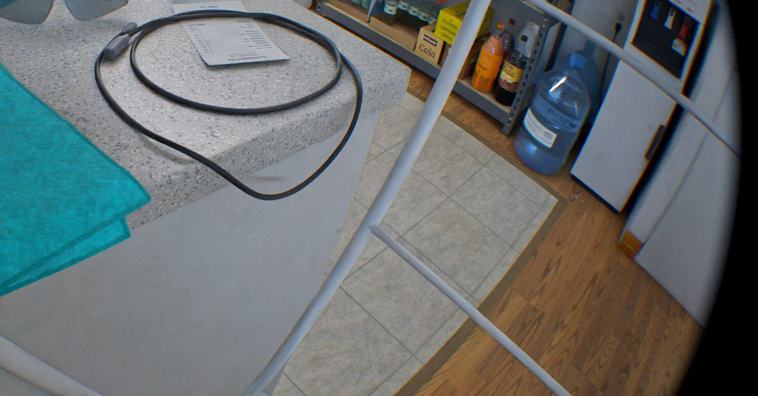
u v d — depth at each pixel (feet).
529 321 3.981
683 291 3.589
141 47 1.684
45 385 0.779
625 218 4.953
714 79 2.955
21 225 1.054
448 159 5.981
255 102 1.454
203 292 1.654
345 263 1.289
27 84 1.502
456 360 3.773
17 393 1.396
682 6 3.464
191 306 1.662
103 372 1.595
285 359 1.435
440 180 5.671
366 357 3.906
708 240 3.227
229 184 1.357
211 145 1.302
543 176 5.700
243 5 1.971
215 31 1.785
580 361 3.474
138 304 1.475
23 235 1.041
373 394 3.614
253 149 1.334
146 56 1.639
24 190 1.137
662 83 0.658
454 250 4.805
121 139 1.312
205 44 1.708
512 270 4.509
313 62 1.644
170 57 1.637
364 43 1.771
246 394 1.527
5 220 1.061
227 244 1.570
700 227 3.353
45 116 1.355
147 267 1.397
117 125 1.357
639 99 4.401
